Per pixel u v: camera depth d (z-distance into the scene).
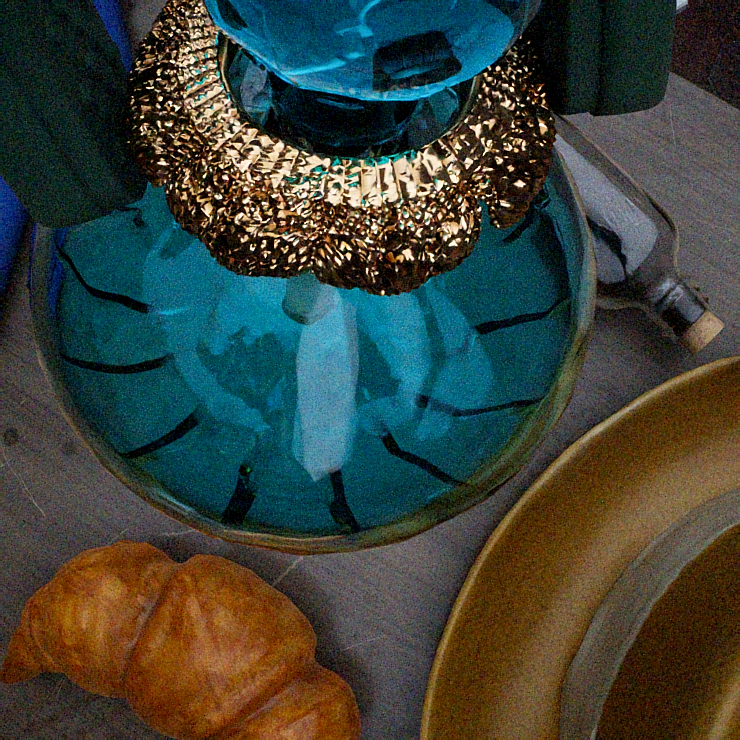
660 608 0.225
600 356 0.285
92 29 0.074
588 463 0.267
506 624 0.270
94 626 0.244
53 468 0.301
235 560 0.290
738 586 0.195
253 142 0.068
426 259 0.072
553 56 0.075
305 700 0.243
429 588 0.281
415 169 0.069
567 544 0.273
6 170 0.073
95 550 0.265
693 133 0.291
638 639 0.226
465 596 0.259
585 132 0.296
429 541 0.283
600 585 0.271
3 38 0.059
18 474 0.302
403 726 0.276
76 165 0.074
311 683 0.251
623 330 0.285
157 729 0.242
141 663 0.239
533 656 0.271
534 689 0.270
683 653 0.194
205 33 0.070
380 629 0.281
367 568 0.285
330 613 0.284
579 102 0.076
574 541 0.274
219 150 0.068
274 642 0.242
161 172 0.072
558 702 0.267
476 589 0.261
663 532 0.268
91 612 0.245
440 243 0.071
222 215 0.069
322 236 0.070
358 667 0.280
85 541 0.296
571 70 0.072
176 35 0.072
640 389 0.282
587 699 0.240
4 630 0.295
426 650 0.279
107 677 0.247
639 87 0.074
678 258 0.286
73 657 0.246
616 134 0.294
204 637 0.235
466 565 0.281
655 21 0.066
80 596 0.248
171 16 0.073
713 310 0.283
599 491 0.273
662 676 0.197
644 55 0.070
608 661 0.240
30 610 0.267
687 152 0.291
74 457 0.301
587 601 0.271
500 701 0.269
